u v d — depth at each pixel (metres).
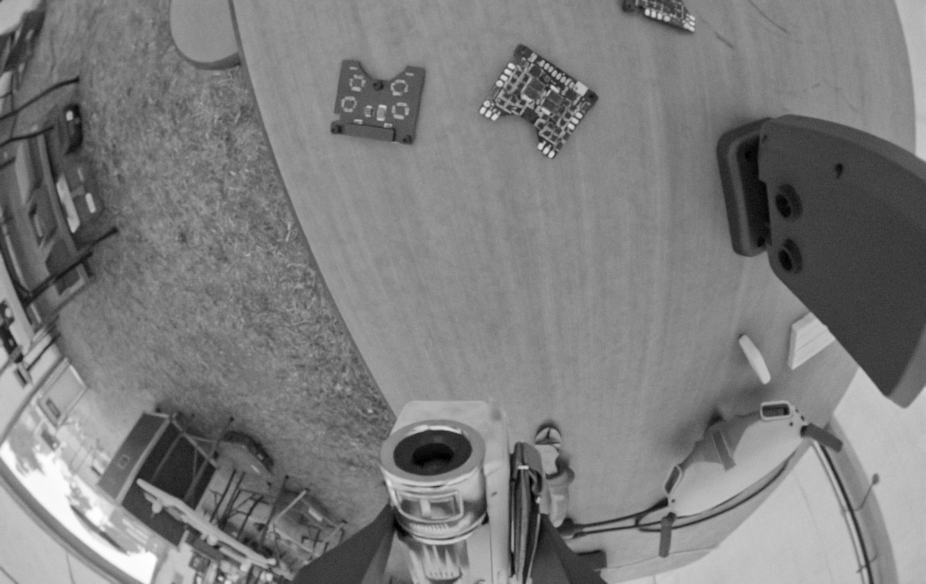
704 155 0.151
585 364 0.236
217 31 0.324
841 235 0.077
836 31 0.074
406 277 0.209
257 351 1.329
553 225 0.184
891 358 0.053
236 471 2.201
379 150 0.169
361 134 0.158
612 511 0.379
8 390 0.983
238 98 0.776
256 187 0.932
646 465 0.311
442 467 0.118
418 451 0.136
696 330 0.213
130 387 1.842
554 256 0.194
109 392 2.068
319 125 0.162
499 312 0.218
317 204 0.187
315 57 0.141
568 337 0.224
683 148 0.152
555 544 0.116
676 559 0.601
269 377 1.415
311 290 1.123
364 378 1.337
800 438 0.178
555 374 0.243
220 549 1.642
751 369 0.231
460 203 0.182
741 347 0.219
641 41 0.125
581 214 0.179
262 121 0.161
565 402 0.259
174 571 2.545
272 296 1.158
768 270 0.182
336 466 1.784
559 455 0.301
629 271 0.195
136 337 1.426
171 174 0.907
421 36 0.136
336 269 0.210
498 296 0.211
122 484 1.127
